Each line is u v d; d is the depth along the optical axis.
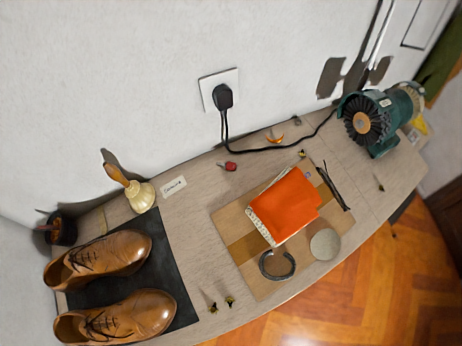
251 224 0.394
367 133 0.370
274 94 0.426
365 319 0.946
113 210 0.408
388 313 0.939
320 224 0.392
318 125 0.532
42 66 0.124
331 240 0.368
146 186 0.414
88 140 0.266
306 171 0.453
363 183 0.443
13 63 0.087
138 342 0.271
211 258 0.366
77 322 0.242
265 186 0.434
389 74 0.572
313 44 0.336
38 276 0.263
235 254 0.366
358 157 0.481
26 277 0.221
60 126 0.207
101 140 0.285
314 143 0.500
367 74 0.433
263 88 0.394
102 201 0.411
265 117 0.485
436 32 0.410
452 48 0.391
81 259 0.269
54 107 0.179
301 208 0.382
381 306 0.973
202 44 0.250
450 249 1.061
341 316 0.979
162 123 0.341
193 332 0.295
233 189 0.436
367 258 1.149
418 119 0.647
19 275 0.201
